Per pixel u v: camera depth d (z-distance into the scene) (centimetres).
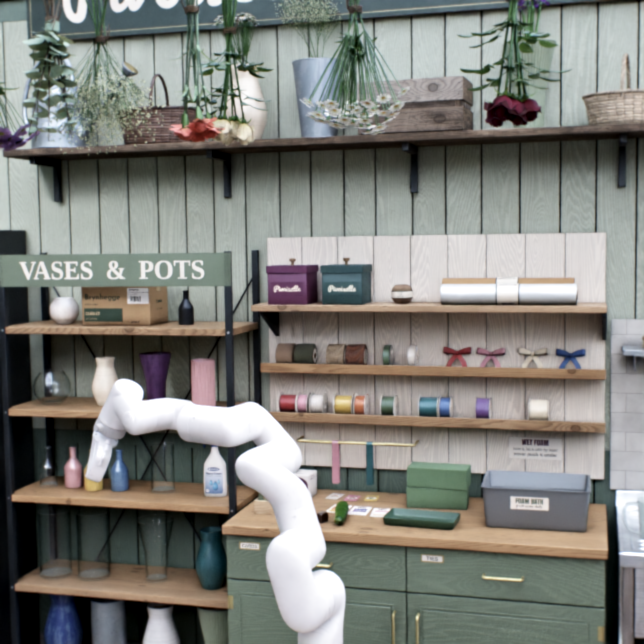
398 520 367.1
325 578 214.2
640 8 377.5
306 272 396.8
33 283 411.8
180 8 421.0
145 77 431.1
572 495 355.3
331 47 409.1
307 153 415.1
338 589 214.7
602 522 369.4
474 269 399.2
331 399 418.8
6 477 422.4
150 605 429.2
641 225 383.5
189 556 443.6
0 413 432.9
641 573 333.2
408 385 409.8
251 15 403.2
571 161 388.4
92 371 448.6
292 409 412.9
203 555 412.9
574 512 356.1
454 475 387.7
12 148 214.3
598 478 393.2
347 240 411.6
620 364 388.0
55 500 417.4
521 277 394.7
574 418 393.8
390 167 406.7
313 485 412.3
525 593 347.6
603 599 340.9
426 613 356.9
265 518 380.5
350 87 181.3
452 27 395.9
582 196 388.4
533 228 394.0
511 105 170.0
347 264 400.8
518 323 396.4
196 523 441.5
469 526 366.3
